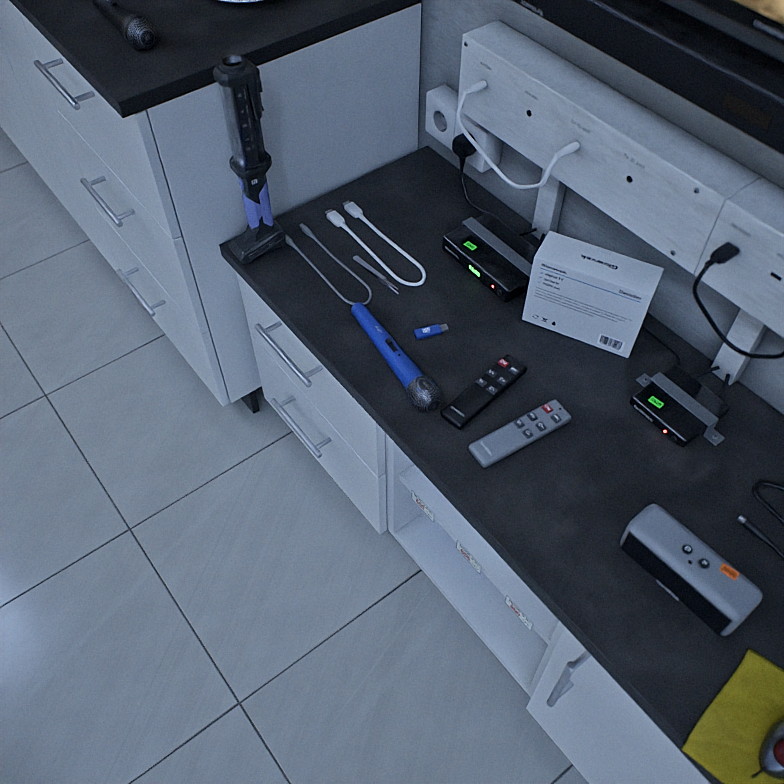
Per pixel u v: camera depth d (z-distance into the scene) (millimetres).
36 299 2068
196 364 1756
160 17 1275
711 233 1010
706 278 1053
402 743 1403
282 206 1467
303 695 1454
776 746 857
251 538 1647
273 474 1741
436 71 1426
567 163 1159
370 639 1517
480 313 1286
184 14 1281
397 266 1353
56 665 1487
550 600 990
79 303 2058
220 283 1496
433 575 1491
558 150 1161
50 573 1600
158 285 1657
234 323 1594
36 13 1284
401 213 1437
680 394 1152
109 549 1632
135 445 1789
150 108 1169
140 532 1656
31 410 1849
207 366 1666
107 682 1468
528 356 1230
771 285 974
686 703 912
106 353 1955
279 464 1757
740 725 895
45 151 1964
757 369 1162
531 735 1410
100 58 1201
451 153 1515
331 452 1546
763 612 978
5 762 1384
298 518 1675
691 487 1087
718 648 951
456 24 1318
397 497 1445
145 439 1799
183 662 1490
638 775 1097
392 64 1410
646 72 949
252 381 1757
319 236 1400
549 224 1347
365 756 1390
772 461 1112
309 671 1480
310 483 1727
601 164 1105
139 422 1828
